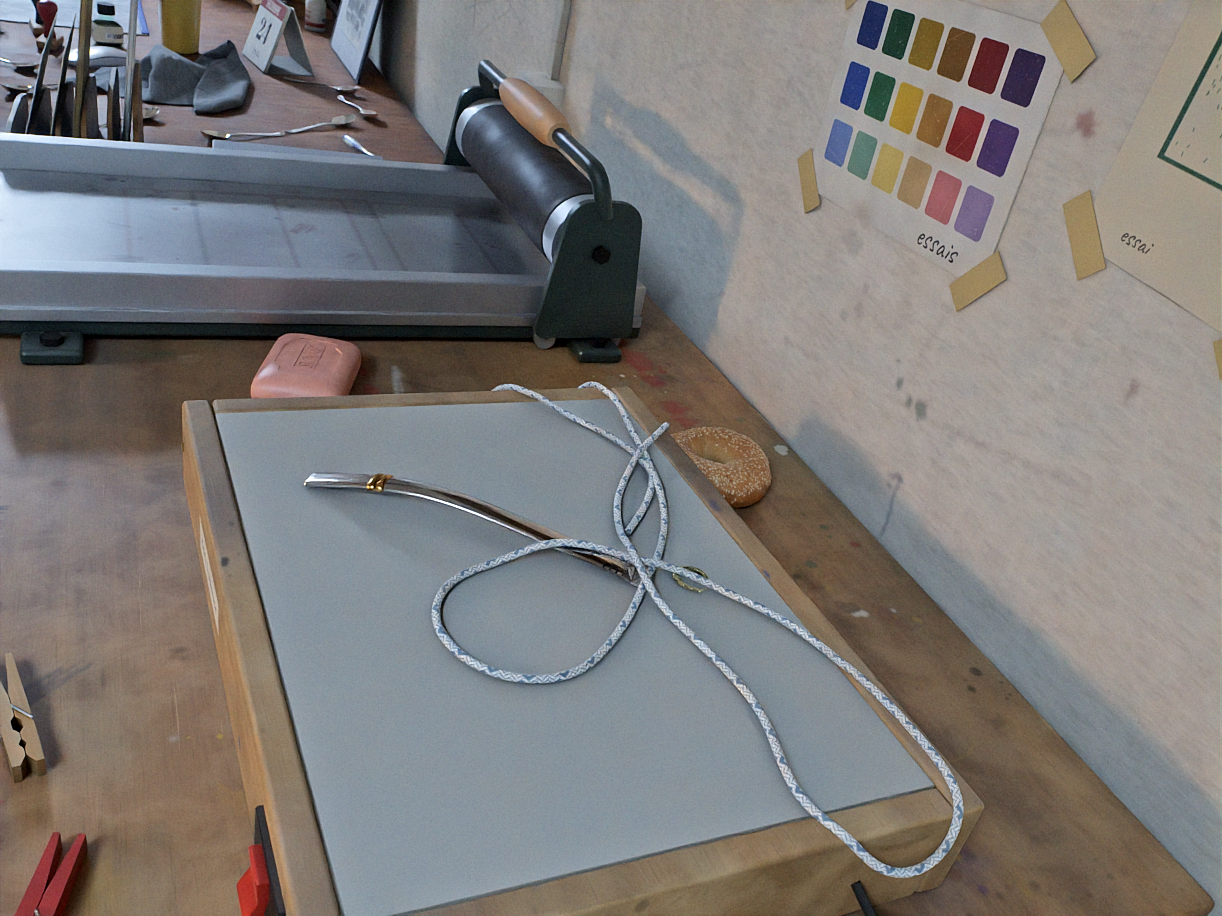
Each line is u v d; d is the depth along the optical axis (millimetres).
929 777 480
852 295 778
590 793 434
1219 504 525
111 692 511
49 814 450
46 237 842
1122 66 563
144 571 586
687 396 890
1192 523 539
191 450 588
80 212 894
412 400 673
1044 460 624
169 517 630
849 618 672
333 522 554
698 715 484
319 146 1580
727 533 614
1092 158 583
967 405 678
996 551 662
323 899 371
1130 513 572
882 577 717
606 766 448
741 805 444
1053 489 619
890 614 683
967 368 676
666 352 956
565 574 553
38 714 492
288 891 373
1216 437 525
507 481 617
